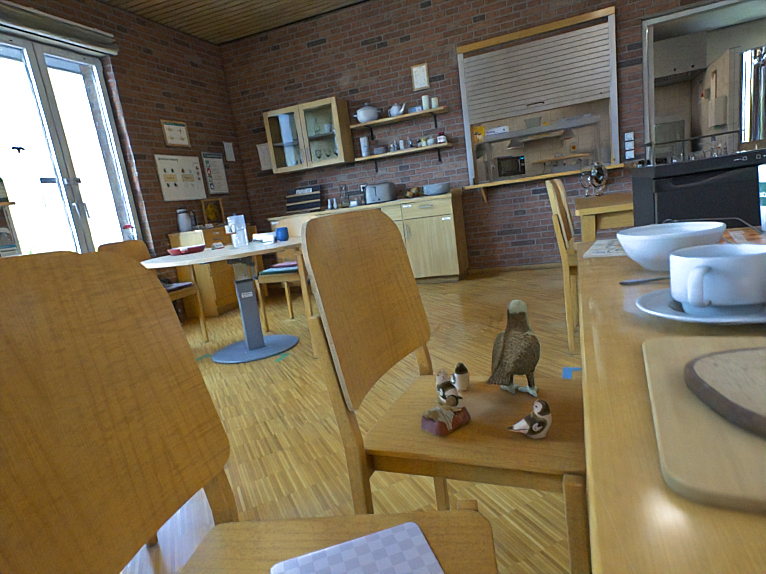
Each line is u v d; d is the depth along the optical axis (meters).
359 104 5.339
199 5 4.680
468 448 0.856
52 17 3.908
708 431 0.280
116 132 4.510
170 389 0.686
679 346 0.412
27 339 0.521
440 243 4.865
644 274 0.737
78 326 0.584
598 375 0.397
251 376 2.876
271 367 2.993
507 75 4.742
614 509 0.240
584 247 1.084
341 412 0.870
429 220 4.853
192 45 5.367
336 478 1.674
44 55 4.000
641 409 0.333
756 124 1.523
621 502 0.244
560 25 4.488
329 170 5.629
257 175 5.970
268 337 3.686
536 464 0.782
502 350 0.979
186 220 4.835
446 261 4.883
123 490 0.588
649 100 4.474
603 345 0.463
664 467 0.254
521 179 4.691
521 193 4.957
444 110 4.927
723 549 0.209
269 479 1.729
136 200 4.643
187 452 0.691
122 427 0.607
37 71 3.905
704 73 6.678
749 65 1.506
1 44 3.716
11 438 0.476
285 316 4.428
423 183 5.280
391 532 0.662
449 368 2.559
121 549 0.566
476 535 0.642
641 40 4.352
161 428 0.660
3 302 0.507
